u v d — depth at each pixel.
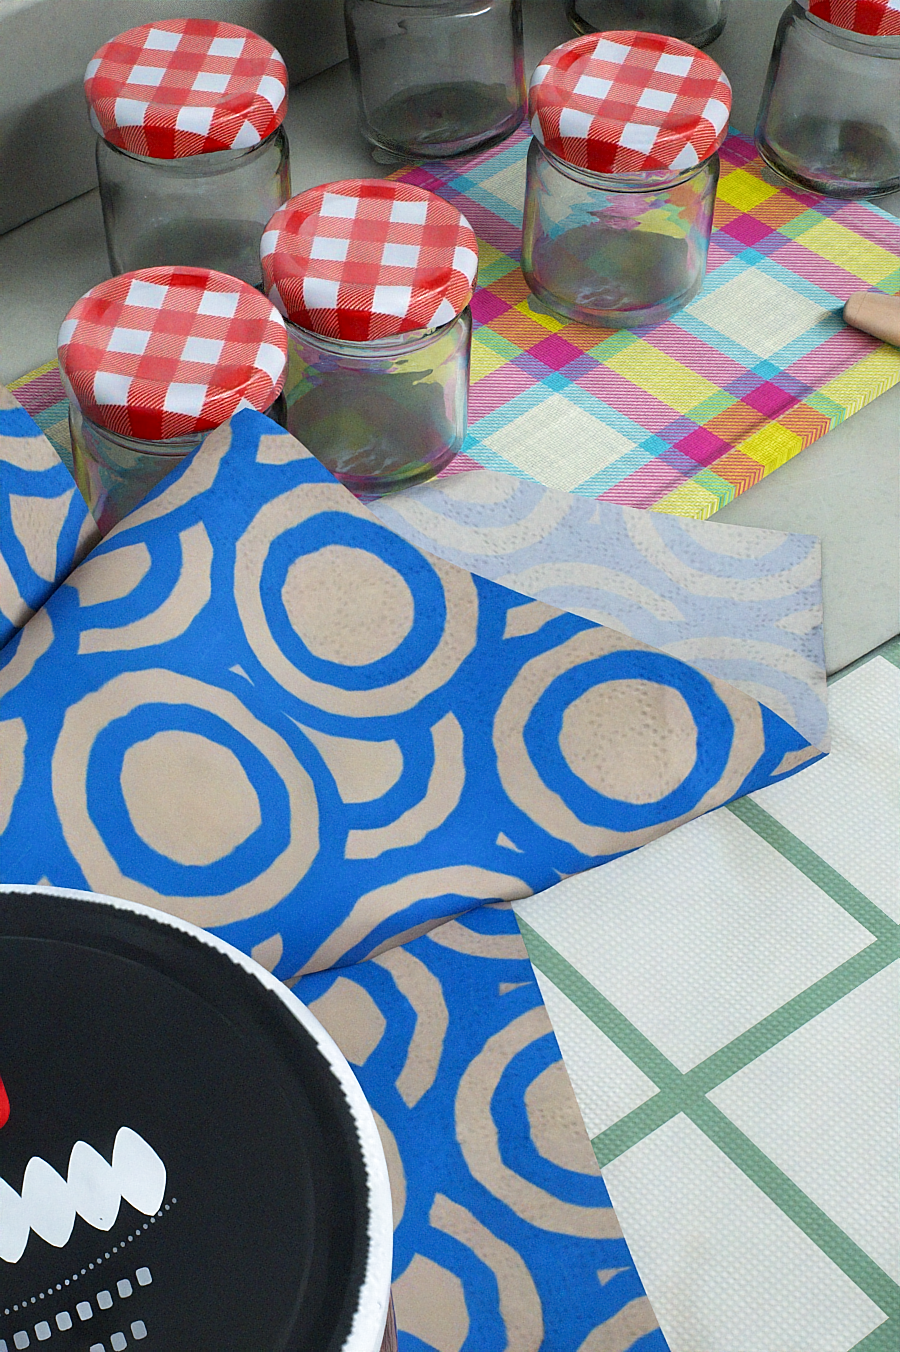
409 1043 0.427
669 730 0.448
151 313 0.478
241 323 0.477
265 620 0.448
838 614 0.509
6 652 0.424
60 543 0.452
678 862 0.458
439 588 0.464
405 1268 0.392
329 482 0.464
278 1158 0.238
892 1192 0.410
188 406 0.460
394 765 0.443
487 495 0.511
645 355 0.560
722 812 0.468
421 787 0.442
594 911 0.450
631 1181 0.410
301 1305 0.228
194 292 0.483
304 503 0.461
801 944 0.446
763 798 0.470
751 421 0.545
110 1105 0.242
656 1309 0.394
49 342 0.564
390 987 0.435
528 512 0.512
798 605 0.509
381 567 0.464
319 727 0.442
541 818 0.440
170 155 0.528
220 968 0.253
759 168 0.613
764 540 0.521
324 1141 0.240
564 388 0.551
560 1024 0.432
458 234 0.498
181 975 0.253
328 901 0.421
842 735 0.482
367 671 0.455
